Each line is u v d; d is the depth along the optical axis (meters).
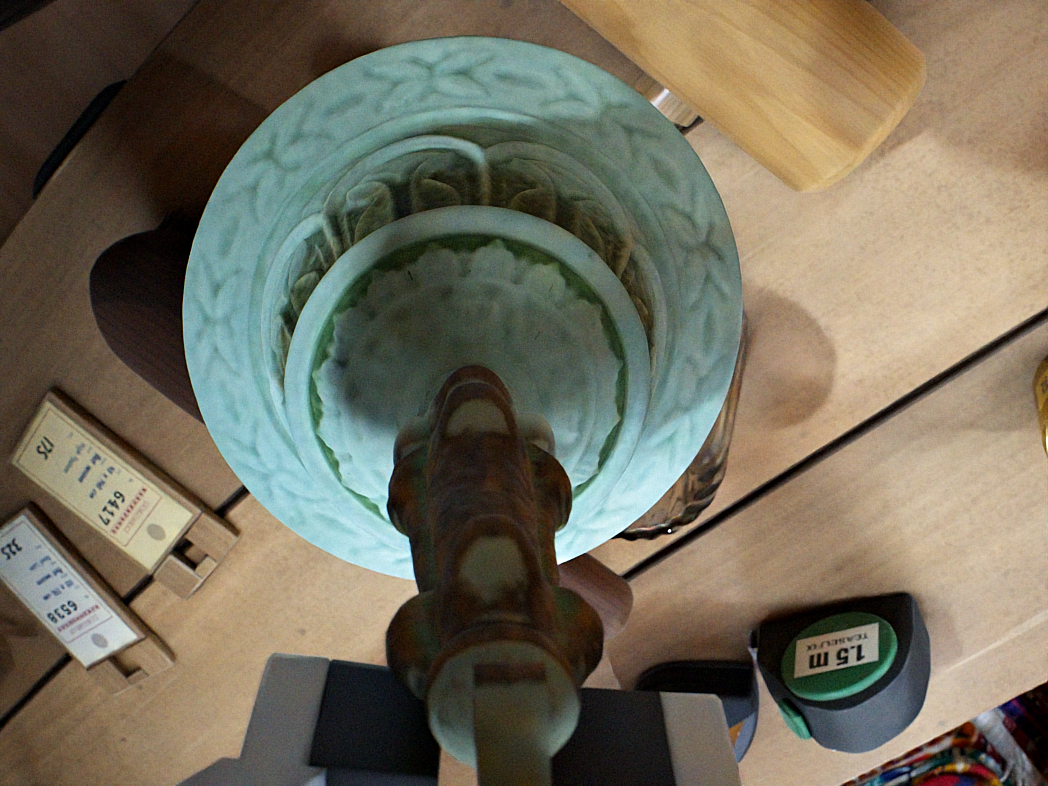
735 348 0.218
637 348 0.168
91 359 0.534
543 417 0.140
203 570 0.596
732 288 0.214
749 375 0.527
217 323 0.193
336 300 0.156
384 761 0.092
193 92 0.459
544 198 0.172
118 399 0.546
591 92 0.197
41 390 0.545
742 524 0.571
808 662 0.564
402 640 0.092
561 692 0.088
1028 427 0.535
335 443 0.158
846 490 0.558
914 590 0.589
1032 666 0.612
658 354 0.201
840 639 0.569
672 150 0.203
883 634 0.564
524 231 0.159
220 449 0.202
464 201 0.163
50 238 0.498
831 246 0.492
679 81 0.399
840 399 0.532
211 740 0.677
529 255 0.159
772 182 0.478
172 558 0.593
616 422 0.168
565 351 0.157
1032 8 0.432
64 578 0.604
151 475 0.563
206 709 0.663
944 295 0.502
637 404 0.171
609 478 0.173
